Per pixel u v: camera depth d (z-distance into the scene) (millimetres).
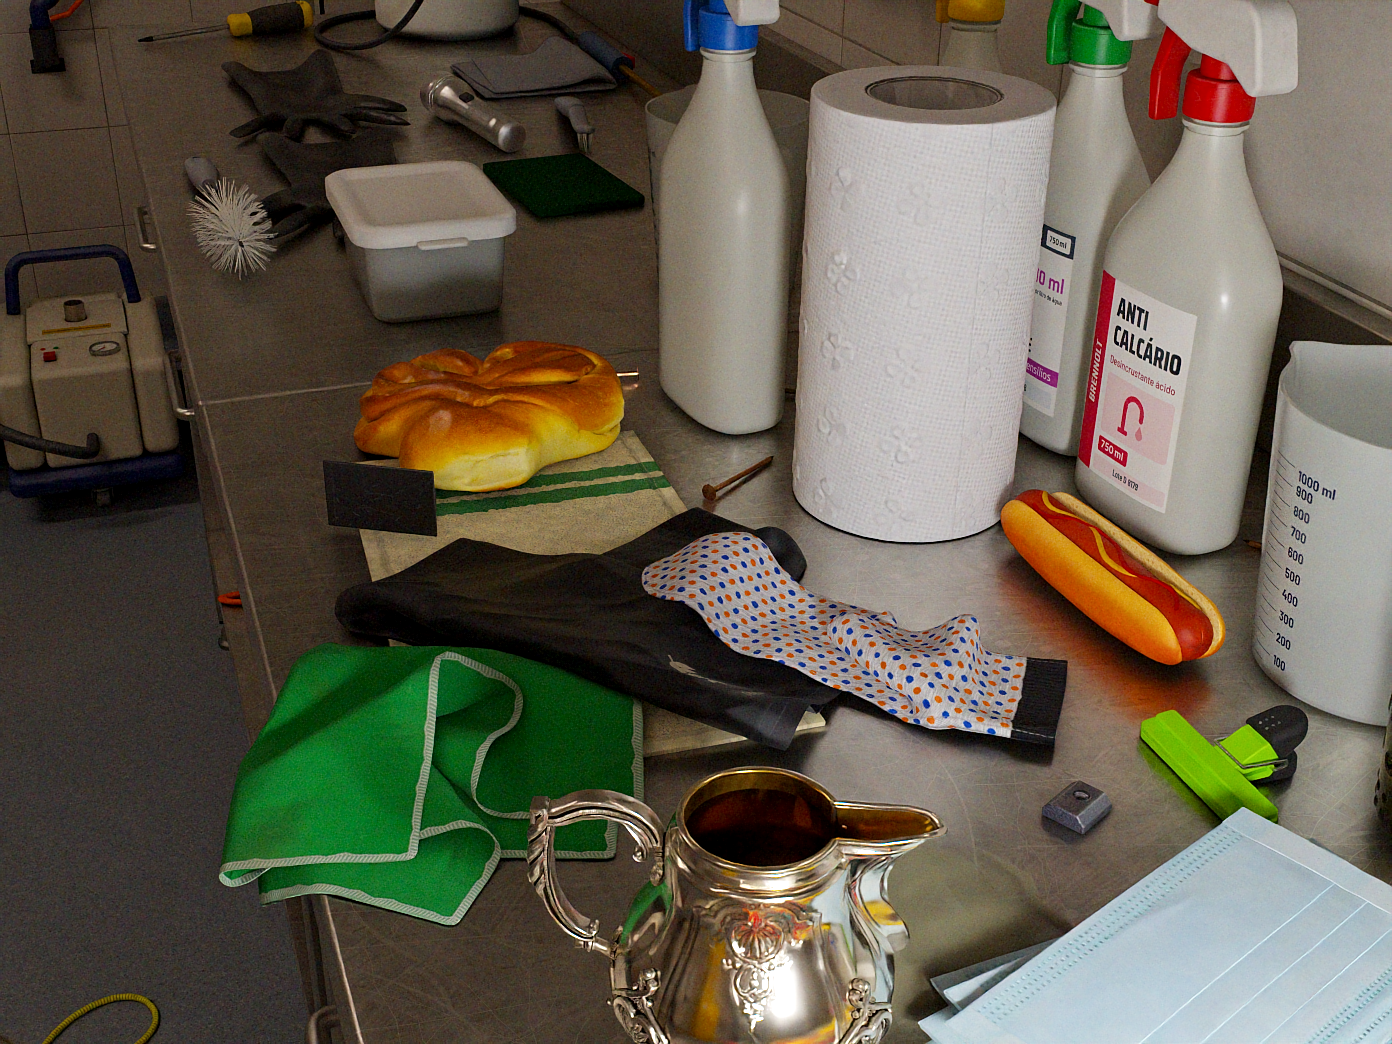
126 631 2466
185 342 1151
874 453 848
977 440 847
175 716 2275
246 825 650
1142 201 827
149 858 2013
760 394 967
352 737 673
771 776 524
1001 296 815
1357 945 573
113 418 2703
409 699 680
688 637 755
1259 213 798
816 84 829
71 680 2350
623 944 519
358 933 603
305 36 2018
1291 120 938
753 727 696
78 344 2741
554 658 723
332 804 655
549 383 938
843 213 804
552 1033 561
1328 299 911
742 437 979
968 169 774
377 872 630
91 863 2003
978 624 766
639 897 527
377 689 713
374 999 574
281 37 2011
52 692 2323
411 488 851
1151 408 835
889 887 627
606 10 2043
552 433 914
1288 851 617
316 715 703
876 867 503
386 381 947
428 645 762
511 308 1217
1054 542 812
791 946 490
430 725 678
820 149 808
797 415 889
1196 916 582
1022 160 785
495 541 859
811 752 704
